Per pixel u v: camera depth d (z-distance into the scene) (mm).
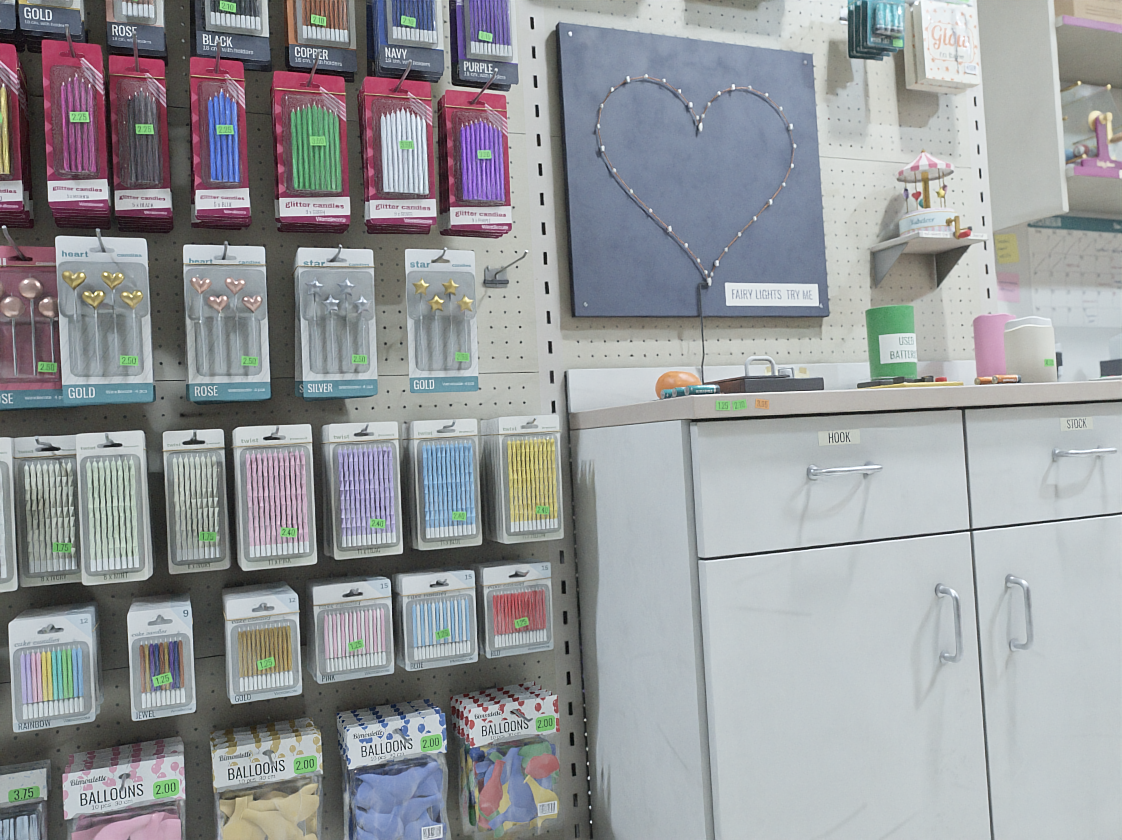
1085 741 1460
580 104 1612
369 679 1454
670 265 1662
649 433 1328
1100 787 1467
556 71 1620
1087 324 2544
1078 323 2531
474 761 1402
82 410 1325
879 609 1326
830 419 1310
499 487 1438
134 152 1262
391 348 1491
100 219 1278
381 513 1352
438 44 1424
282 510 1272
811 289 1771
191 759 1355
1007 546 1420
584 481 1546
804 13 1821
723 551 1237
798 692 1270
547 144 1608
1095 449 1452
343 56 1400
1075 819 1444
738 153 1726
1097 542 1489
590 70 1622
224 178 1283
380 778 1325
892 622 1333
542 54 1612
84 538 1192
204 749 1362
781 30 1799
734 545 1244
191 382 1288
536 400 1578
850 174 1844
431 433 1406
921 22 1826
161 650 1188
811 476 1291
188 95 1345
